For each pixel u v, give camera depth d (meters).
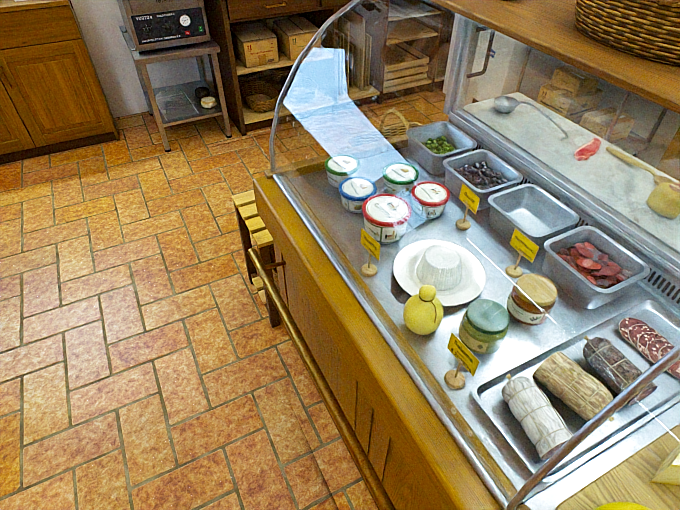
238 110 2.964
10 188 2.639
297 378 1.757
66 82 2.675
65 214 2.471
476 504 0.679
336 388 1.310
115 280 2.122
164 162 2.850
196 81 3.301
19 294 2.057
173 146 2.990
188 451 1.552
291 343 1.875
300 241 1.098
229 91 3.021
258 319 1.965
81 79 2.705
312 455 1.545
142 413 1.649
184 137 3.079
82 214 2.472
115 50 3.007
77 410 1.656
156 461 1.527
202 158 2.891
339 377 1.237
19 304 2.013
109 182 2.691
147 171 2.780
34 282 2.109
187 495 1.451
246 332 1.913
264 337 1.895
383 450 1.068
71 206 2.522
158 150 2.952
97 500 1.439
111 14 2.874
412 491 0.970
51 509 1.419
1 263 2.197
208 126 3.187
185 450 1.554
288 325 1.184
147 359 1.814
